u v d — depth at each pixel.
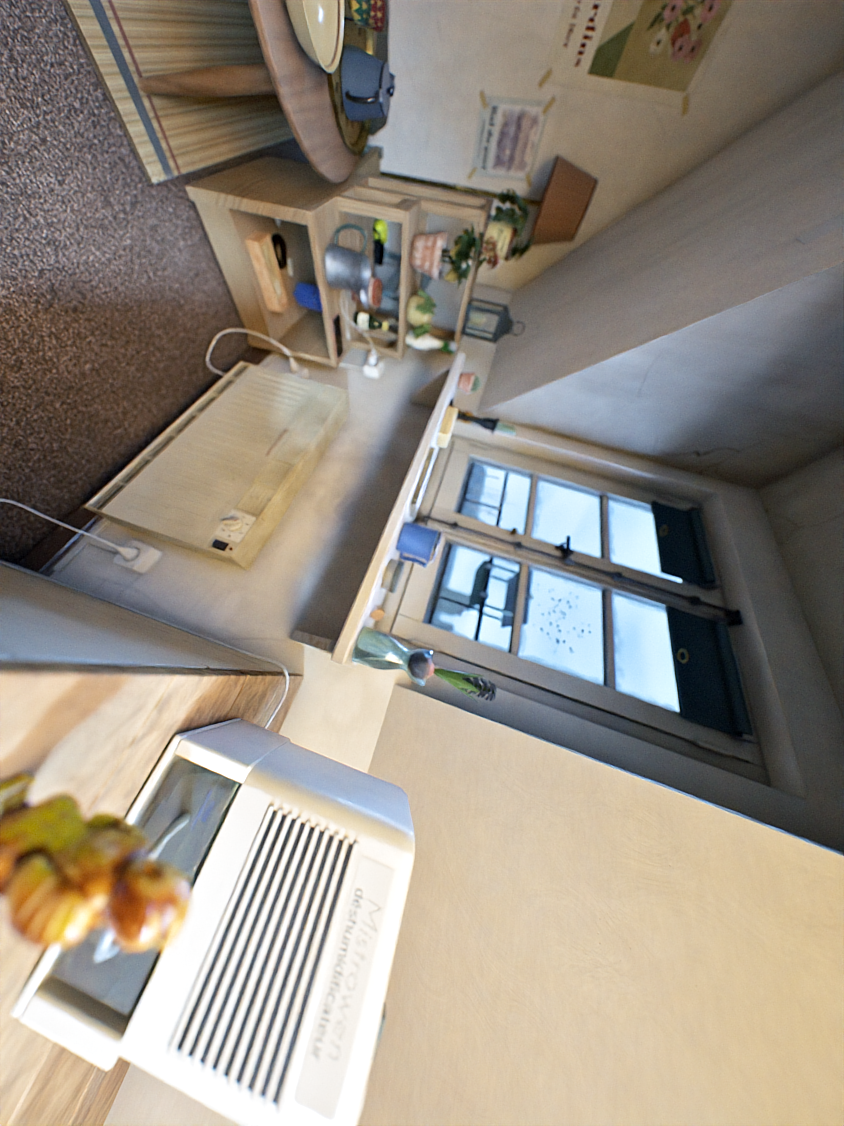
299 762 0.306
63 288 0.651
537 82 1.119
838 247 0.590
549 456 1.100
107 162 0.656
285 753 0.316
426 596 0.811
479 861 0.402
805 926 0.252
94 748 0.195
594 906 0.323
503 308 1.129
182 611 0.700
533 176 1.311
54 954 0.202
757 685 0.736
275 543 0.803
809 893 0.258
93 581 0.721
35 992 0.194
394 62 1.179
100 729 0.195
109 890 0.124
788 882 0.266
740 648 0.798
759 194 0.832
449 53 1.126
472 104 1.204
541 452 1.096
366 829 0.244
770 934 0.259
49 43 0.539
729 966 0.262
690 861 0.303
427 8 1.065
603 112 1.128
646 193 1.254
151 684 0.226
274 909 0.218
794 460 0.900
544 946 0.329
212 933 0.210
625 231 1.223
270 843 0.235
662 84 1.046
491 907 0.370
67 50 0.560
